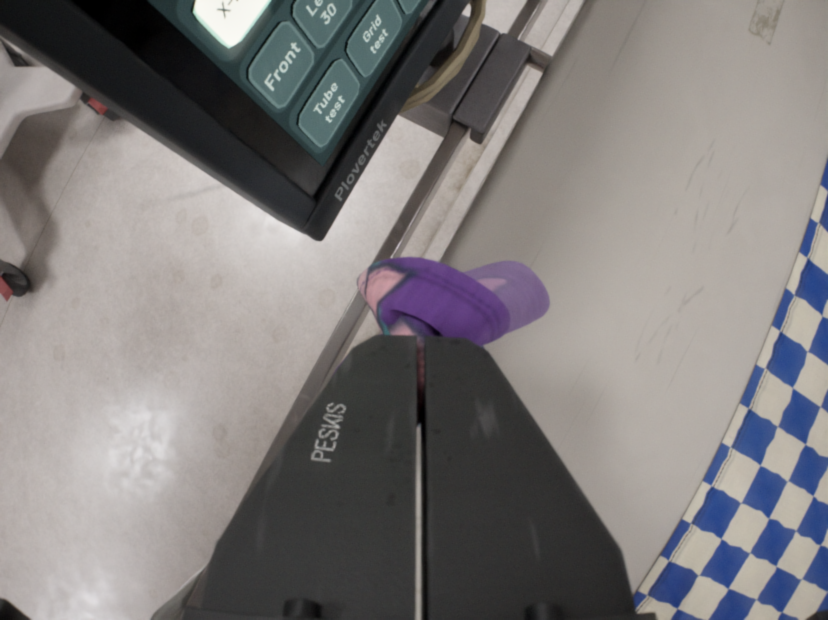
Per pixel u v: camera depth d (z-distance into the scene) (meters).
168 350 1.121
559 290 0.298
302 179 0.233
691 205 0.299
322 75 0.210
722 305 0.293
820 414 0.283
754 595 0.275
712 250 0.296
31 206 1.171
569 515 0.091
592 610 0.076
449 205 1.118
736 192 0.298
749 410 0.286
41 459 1.115
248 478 1.090
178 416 1.108
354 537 0.086
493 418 0.109
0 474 1.117
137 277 1.139
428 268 0.146
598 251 0.299
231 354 1.114
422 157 1.130
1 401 1.133
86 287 1.144
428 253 1.113
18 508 1.107
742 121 0.302
